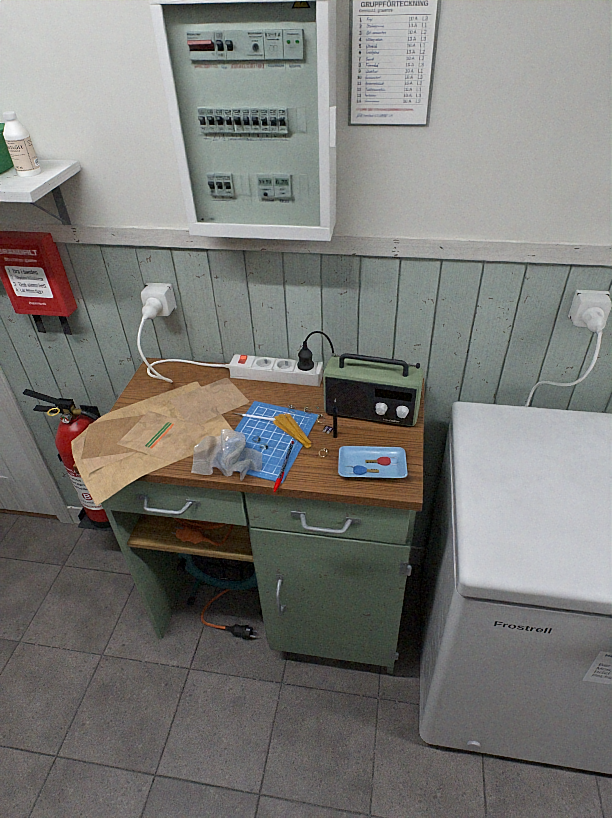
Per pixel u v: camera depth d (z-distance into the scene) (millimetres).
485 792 1509
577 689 1234
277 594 1457
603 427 1348
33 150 1192
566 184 1154
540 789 1508
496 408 1414
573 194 1164
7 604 1984
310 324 1474
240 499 1287
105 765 1587
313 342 1509
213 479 1245
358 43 1050
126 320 1565
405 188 1212
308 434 1347
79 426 1709
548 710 1318
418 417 1382
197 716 1677
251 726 1651
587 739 1382
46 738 1644
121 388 1739
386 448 1275
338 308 1429
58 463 2036
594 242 1220
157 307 1429
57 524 2250
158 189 1306
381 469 1247
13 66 1184
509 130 1108
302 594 1506
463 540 1113
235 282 1429
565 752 1451
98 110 1213
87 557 2125
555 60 1023
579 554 1079
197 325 1537
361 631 1580
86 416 1746
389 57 1056
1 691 1752
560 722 1348
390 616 1504
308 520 1296
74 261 1469
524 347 1413
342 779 1541
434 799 1499
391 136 1150
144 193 1318
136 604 1967
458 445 1319
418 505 1182
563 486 1211
